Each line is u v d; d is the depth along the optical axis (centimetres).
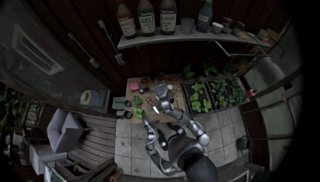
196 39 33.0
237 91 55.3
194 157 20.9
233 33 29.3
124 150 110.8
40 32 31.6
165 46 61.4
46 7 19.5
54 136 79.0
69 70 85.9
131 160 99.4
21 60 44.4
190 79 82.9
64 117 115.3
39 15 20.8
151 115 71.0
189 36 33.7
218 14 30.6
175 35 35.9
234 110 99.5
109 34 50.4
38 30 29.3
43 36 35.9
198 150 25.3
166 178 70.9
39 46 41.3
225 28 29.2
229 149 65.7
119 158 102.3
